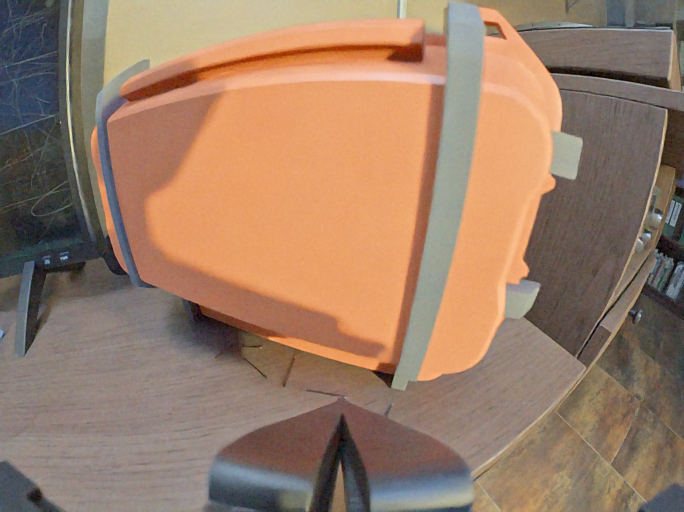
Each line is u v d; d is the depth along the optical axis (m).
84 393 0.119
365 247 0.084
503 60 0.064
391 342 0.098
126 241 0.130
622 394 0.623
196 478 0.096
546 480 0.447
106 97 0.093
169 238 0.115
